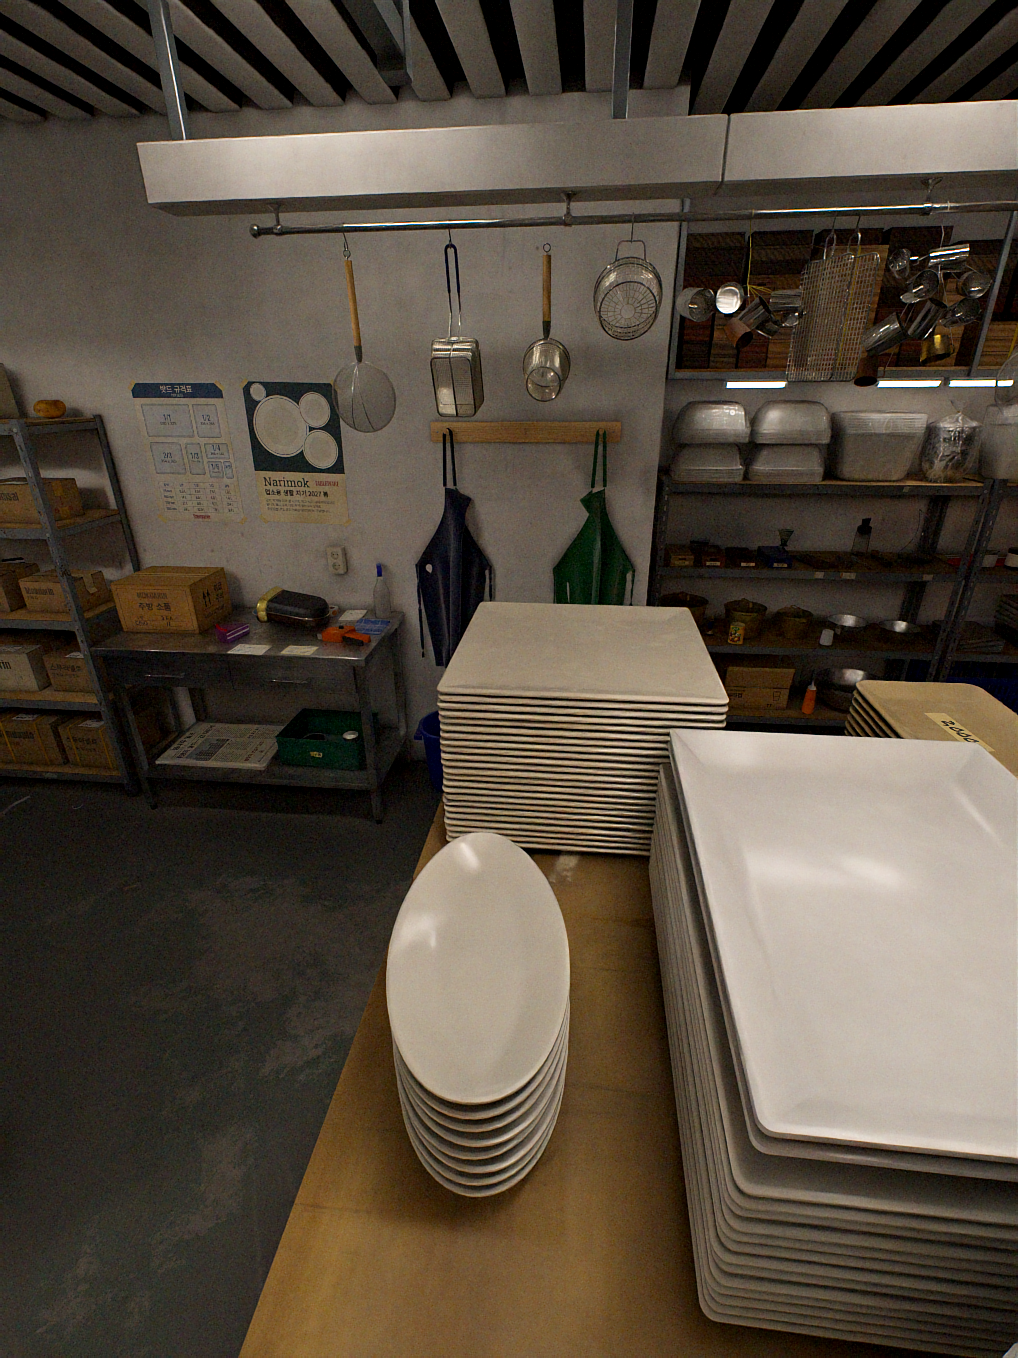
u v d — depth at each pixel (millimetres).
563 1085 427
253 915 2463
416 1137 384
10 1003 2117
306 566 3065
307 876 2657
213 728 3320
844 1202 273
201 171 1744
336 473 2861
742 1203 281
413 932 445
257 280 2570
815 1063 311
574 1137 422
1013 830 463
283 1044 1979
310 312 2598
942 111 1528
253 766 2988
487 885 500
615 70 1599
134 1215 1573
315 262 2521
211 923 2427
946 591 3655
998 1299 290
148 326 2688
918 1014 335
